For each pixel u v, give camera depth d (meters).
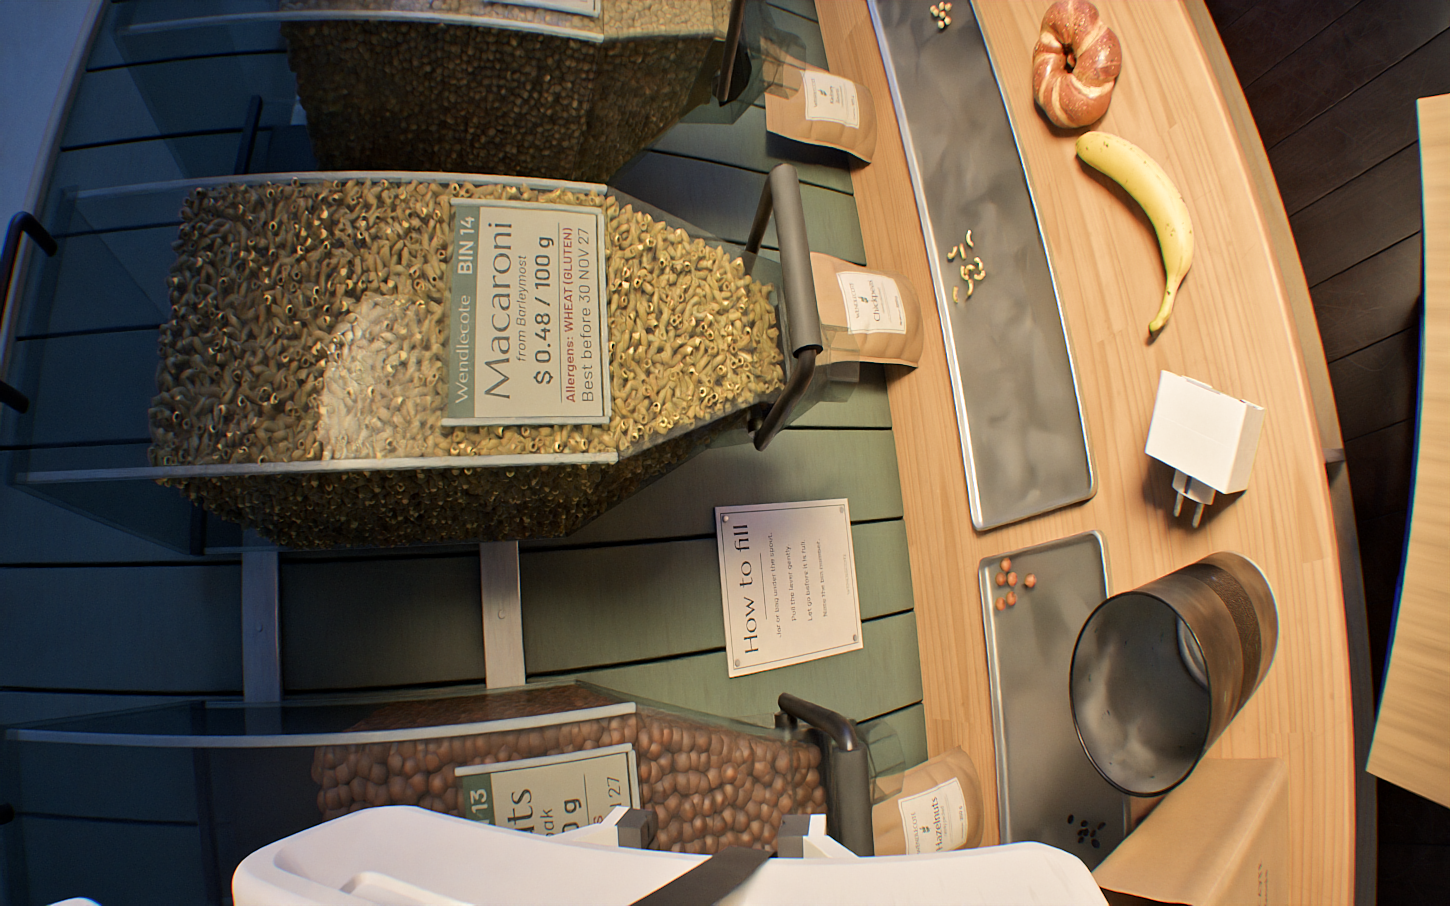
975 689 0.634
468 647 0.512
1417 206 0.528
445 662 0.500
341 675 0.456
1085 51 0.424
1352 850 0.246
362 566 0.483
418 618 0.497
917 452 0.734
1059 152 0.499
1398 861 0.534
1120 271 0.448
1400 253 0.569
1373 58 0.557
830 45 0.872
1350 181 0.643
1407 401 0.579
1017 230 0.558
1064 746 0.508
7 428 0.322
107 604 0.359
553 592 0.556
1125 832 0.421
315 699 0.442
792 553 0.670
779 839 0.156
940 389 0.690
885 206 0.773
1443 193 0.213
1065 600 0.516
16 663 0.298
